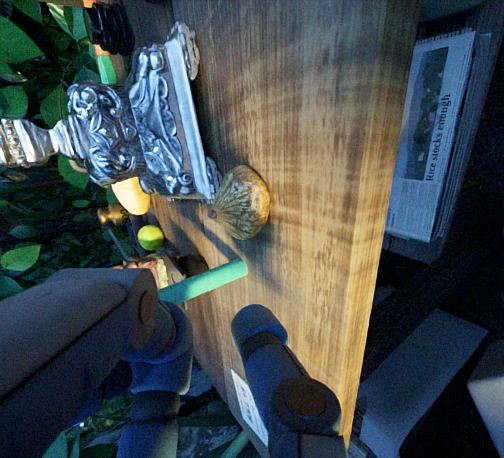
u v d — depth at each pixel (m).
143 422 0.096
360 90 0.097
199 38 0.171
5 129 0.155
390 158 0.114
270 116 0.138
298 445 0.063
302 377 0.086
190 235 0.292
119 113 0.173
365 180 0.107
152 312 0.074
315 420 0.071
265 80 0.134
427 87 0.469
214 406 1.217
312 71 0.111
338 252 0.127
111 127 0.172
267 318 0.121
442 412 0.960
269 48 0.126
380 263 0.991
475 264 0.597
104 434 1.388
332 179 0.118
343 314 0.136
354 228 0.116
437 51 0.443
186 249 0.318
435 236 0.551
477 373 0.250
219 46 0.156
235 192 0.156
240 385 0.294
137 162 0.186
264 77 0.134
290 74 0.120
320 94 0.111
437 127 0.473
